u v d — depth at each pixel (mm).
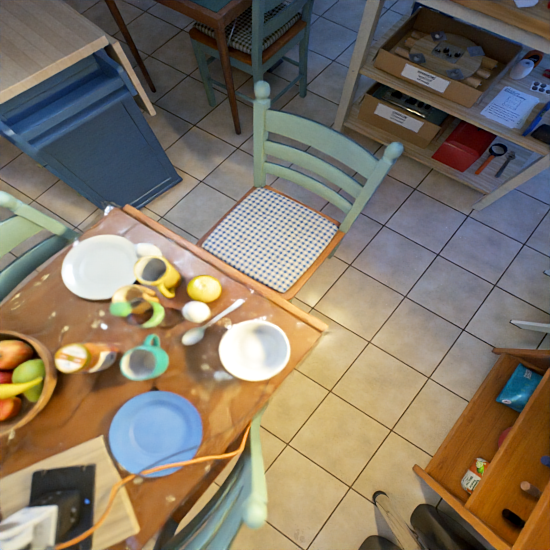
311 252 1065
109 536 607
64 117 871
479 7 906
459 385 1394
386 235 1603
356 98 1855
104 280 764
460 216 1630
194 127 1805
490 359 1425
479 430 1252
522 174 1310
